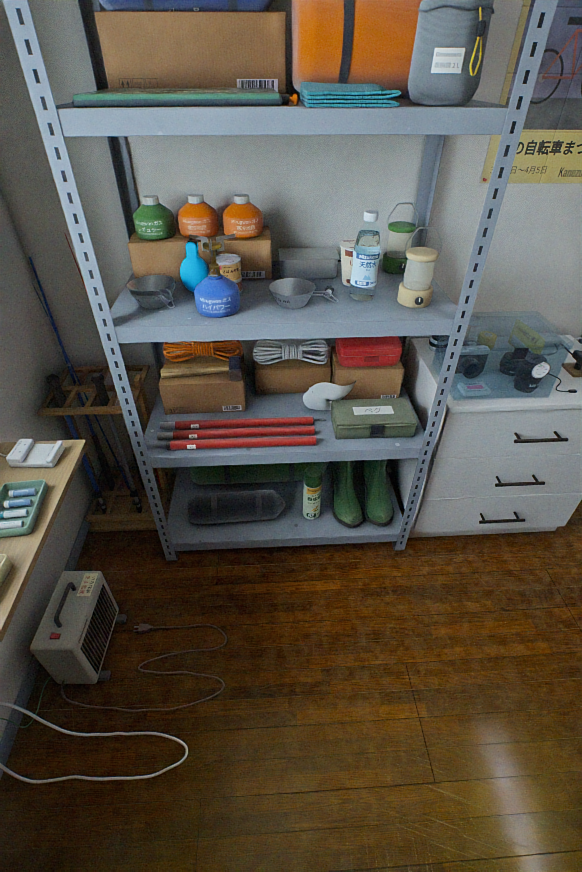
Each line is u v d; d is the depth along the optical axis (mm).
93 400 1439
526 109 821
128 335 1071
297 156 1245
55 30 1049
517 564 1652
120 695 1305
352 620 1485
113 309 1132
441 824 1082
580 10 1075
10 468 984
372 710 1277
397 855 1039
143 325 1063
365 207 1340
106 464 1811
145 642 1426
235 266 1161
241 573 1621
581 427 1384
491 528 1693
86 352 1597
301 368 1528
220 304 1069
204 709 1278
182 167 1246
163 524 1523
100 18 939
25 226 1320
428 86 823
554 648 1413
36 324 1429
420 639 1436
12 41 1056
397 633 1451
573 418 1359
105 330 1057
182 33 963
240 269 1186
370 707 1283
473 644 1423
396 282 1276
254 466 1727
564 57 1132
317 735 1229
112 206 1299
